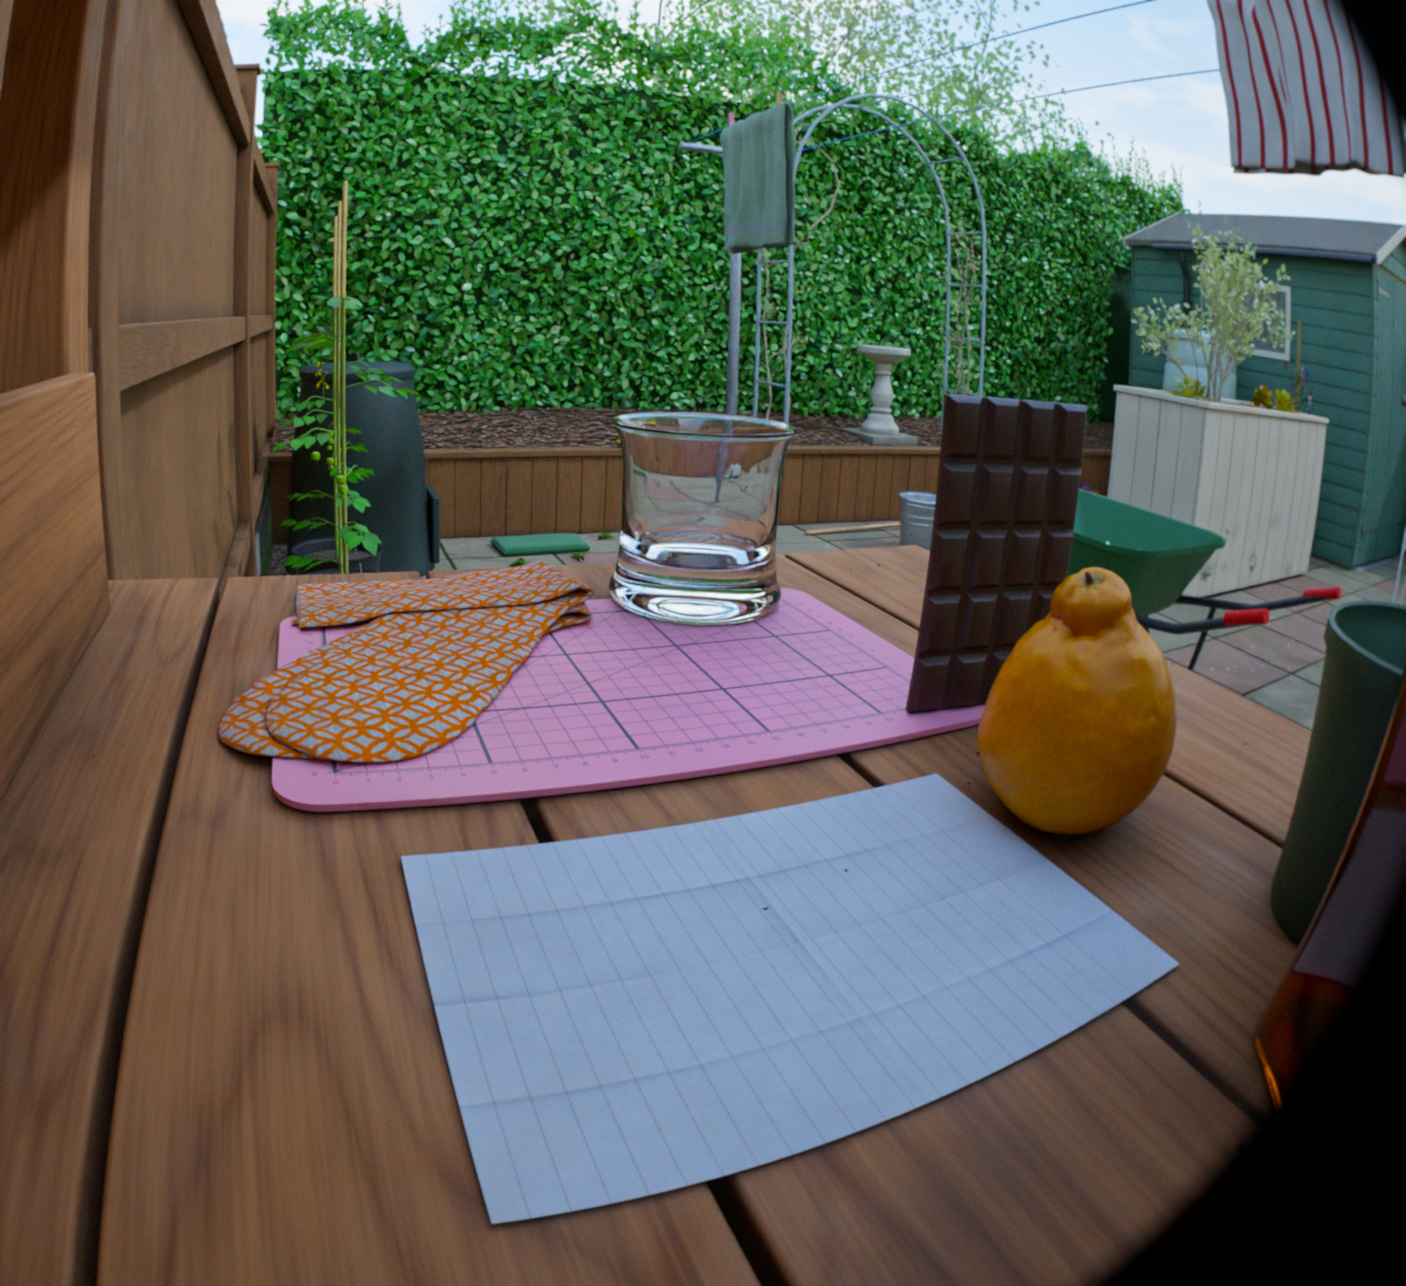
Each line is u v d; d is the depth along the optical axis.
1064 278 5.621
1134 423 3.374
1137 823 0.222
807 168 5.060
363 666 0.354
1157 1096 0.113
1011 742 0.225
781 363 5.273
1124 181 5.641
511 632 0.396
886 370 4.862
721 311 5.214
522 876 0.227
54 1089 0.134
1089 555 1.938
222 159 2.103
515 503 4.242
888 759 0.288
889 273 5.330
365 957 0.193
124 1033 0.157
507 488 4.219
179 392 1.535
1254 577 3.237
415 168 4.653
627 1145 0.134
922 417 5.595
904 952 0.184
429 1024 0.171
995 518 0.297
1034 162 5.410
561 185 4.903
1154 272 5.113
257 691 0.333
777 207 2.498
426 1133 0.139
